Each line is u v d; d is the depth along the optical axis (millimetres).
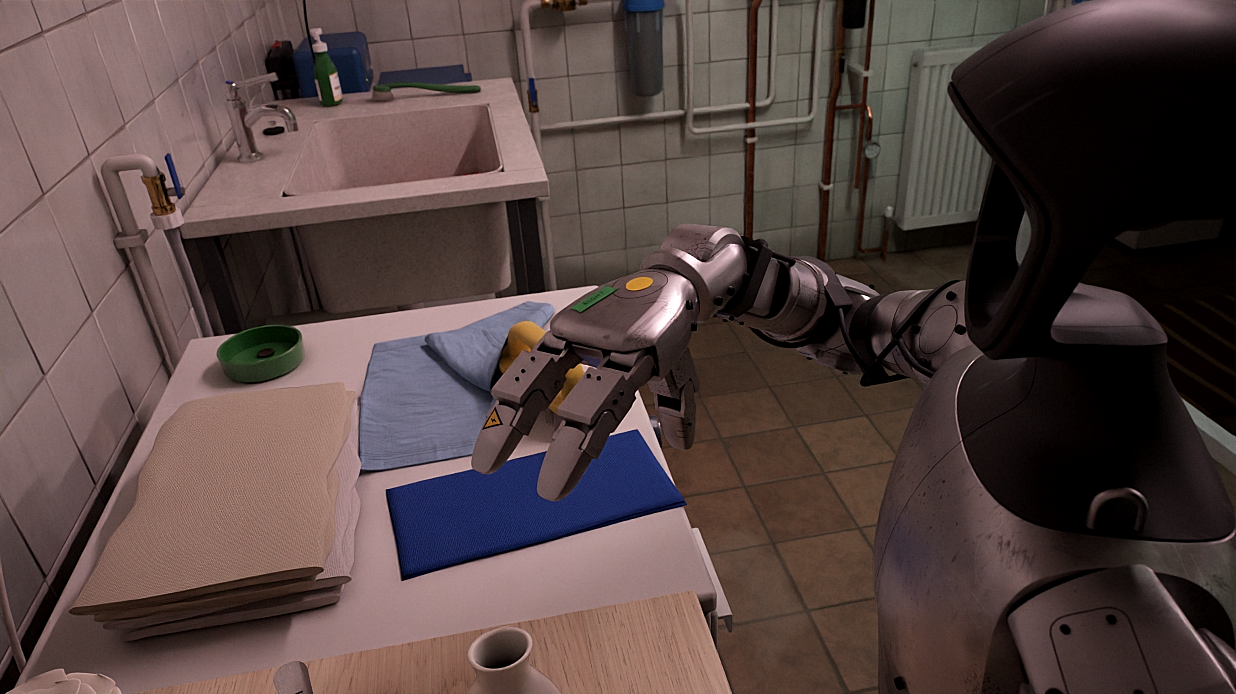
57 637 700
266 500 749
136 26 1346
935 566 398
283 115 1621
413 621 693
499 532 773
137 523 735
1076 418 376
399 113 1906
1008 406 410
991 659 360
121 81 1256
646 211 2978
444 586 725
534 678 462
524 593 713
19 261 916
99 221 1119
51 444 927
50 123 1026
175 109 1470
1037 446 384
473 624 687
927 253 3222
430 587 725
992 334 361
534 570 735
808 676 1634
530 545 762
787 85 2853
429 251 1560
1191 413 1909
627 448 871
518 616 692
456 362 1013
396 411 955
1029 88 307
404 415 947
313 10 2480
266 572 676
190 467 800
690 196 2981
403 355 1061
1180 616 311
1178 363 2477
